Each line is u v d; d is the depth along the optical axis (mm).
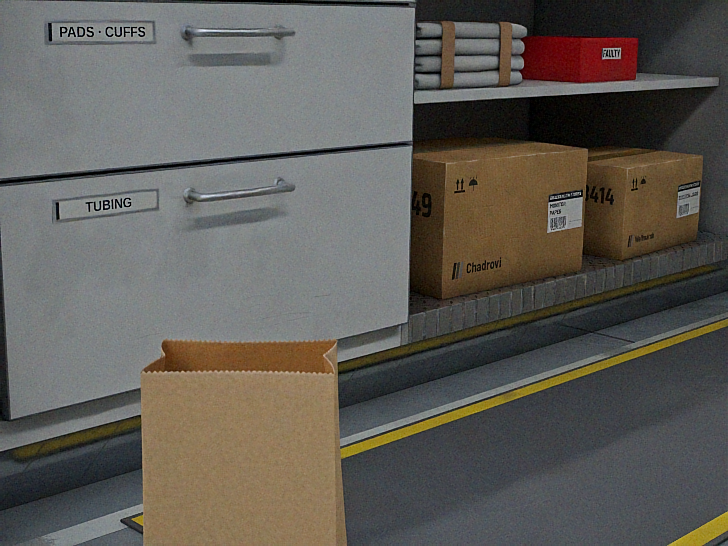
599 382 2110
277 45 1659
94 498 1586
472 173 2089
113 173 1504
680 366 2214
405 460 1727
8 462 1535
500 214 2157
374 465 1706
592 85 2372
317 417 1038
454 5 2858
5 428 1479
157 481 1047
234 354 1127
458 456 1746
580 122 3023
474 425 1879
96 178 1489
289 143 1706
